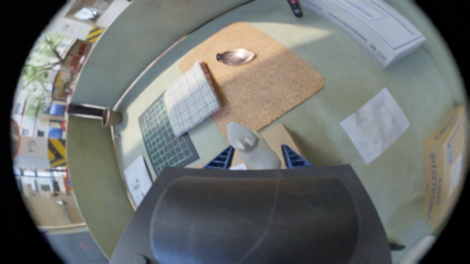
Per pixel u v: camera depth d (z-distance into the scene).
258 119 0.355
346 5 0.187
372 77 0.253
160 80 0.513
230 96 0.386
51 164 0.670
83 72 0.334
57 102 2.825
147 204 0.054
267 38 0.358
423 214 0.116
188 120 0.403
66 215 0.985
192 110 0.398
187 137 0.431
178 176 0.074
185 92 0.412
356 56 0.267
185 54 0.475
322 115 0.305
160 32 0.409
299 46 0.327
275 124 0.344
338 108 0.291
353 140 0.274
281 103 0.337
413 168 0.189
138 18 0.288
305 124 0.318
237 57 0.382
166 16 0.345
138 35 0.366
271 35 0.358
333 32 0.288
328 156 0.294
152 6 0.268
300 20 0.324
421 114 0.182
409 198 0.178
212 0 0.345
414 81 0.186
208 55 0.428
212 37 0.431
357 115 0.272
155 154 0.485
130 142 0.569
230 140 0.126
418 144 0.187
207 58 0.428
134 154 0.551
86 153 0.460
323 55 0.303
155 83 0.524
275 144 0.222
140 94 0.563
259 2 0.380
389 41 0.155
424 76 0.158
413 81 0.189
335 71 0.293
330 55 0.296
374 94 0.253
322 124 0.304
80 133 0.459
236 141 0.126
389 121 0.235
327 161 0.294
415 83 0.185
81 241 0.403
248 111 0.366
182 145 0.437
